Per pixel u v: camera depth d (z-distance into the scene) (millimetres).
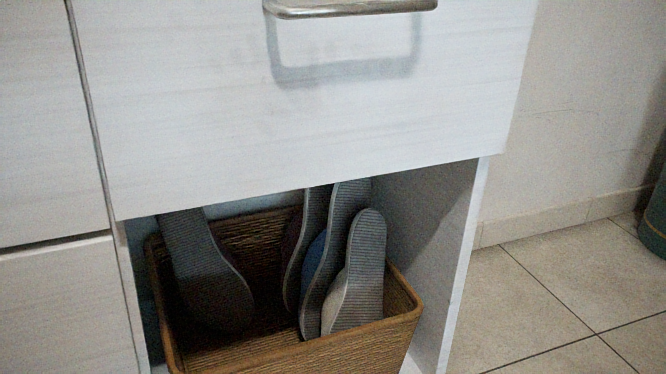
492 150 590
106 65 394
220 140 458
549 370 967
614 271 1212
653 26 1138
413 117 526
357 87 485
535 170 1216
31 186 416
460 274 706
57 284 464
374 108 503
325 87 472
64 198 430
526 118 1125
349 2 410
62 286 467
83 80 412
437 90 521
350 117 497
